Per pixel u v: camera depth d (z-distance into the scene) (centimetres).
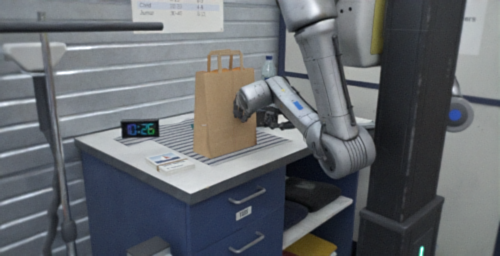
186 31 177.9
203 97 129.2
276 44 228.4
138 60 163.5
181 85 182.7
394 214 90.4
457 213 179.6
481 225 173.7
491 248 172.7
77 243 159.1
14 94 131.4
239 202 118.1
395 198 89.5
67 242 104.0
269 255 143.1
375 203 93.5
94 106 153.1
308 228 167.8
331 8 78.6
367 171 206.6
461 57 166.1
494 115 162.0
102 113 156.2
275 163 130.9
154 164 120.2
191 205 108.7
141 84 167.3
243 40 207.6
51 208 106.8
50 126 101.0
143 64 166.1
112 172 135.4
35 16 131.5
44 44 90.7
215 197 115.4
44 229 147.9
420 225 94.3
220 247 121.6
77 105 148.0
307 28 77.4
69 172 150.8
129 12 156.3
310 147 94.1
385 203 91.6
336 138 82.2
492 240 171.8
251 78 137.8
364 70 196.8
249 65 214.7
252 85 107.3
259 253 138.1
